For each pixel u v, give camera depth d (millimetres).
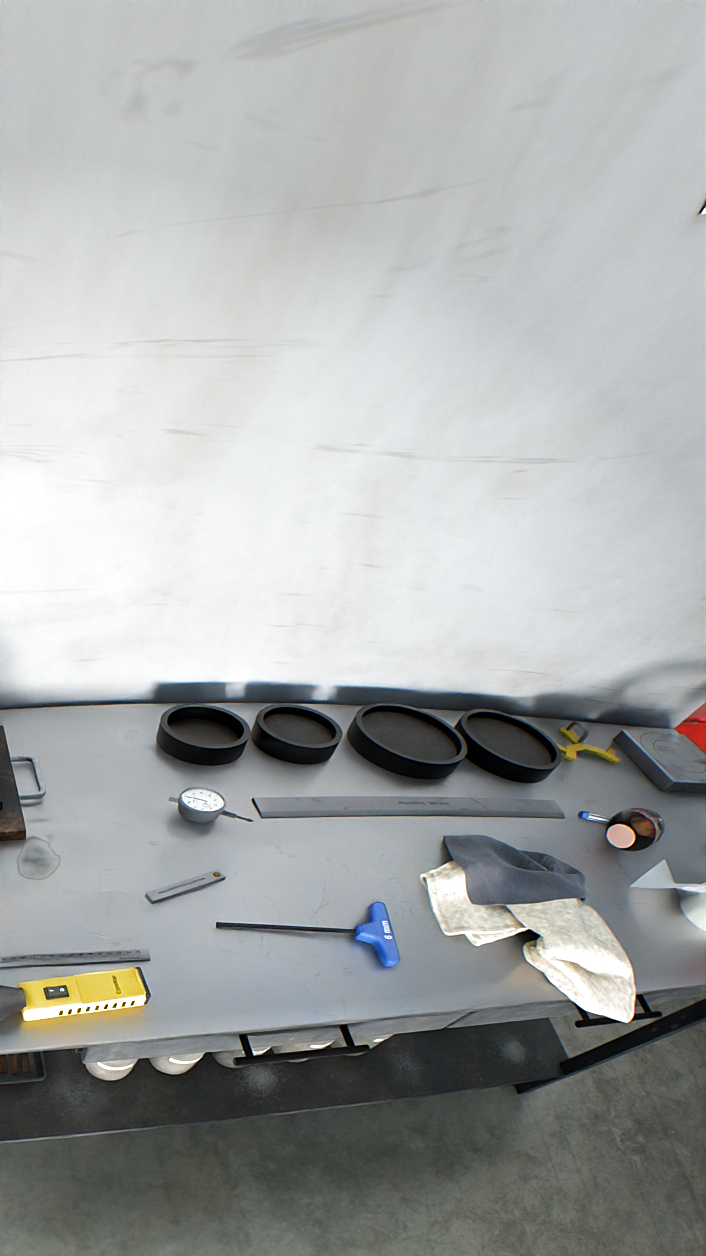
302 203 391
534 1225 1314
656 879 726
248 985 663
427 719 859
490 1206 1344
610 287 447
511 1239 1303
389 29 355
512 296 441
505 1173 1381
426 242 413
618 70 380
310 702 927
